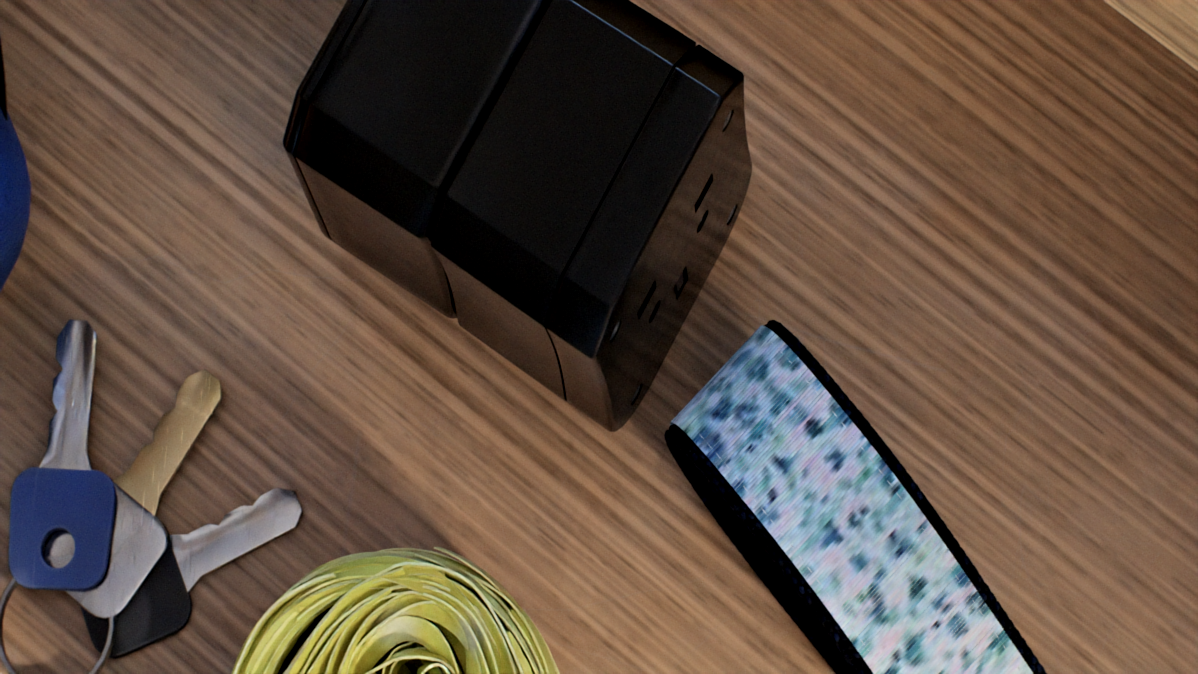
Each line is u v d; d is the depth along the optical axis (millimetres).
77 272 744
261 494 729
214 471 731
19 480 726
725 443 686
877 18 743
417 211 672
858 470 682
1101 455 716
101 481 725
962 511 716
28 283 744
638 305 680
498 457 726
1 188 714
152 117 751
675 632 715
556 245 663
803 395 686
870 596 682
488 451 727
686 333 730
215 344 737
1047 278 726
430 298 716
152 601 723
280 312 738
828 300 729
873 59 740
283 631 676
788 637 713
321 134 675
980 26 740
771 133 738
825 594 680
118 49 755
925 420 721
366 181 674
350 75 674
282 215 743
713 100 667
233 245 742
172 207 745
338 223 708
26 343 741
